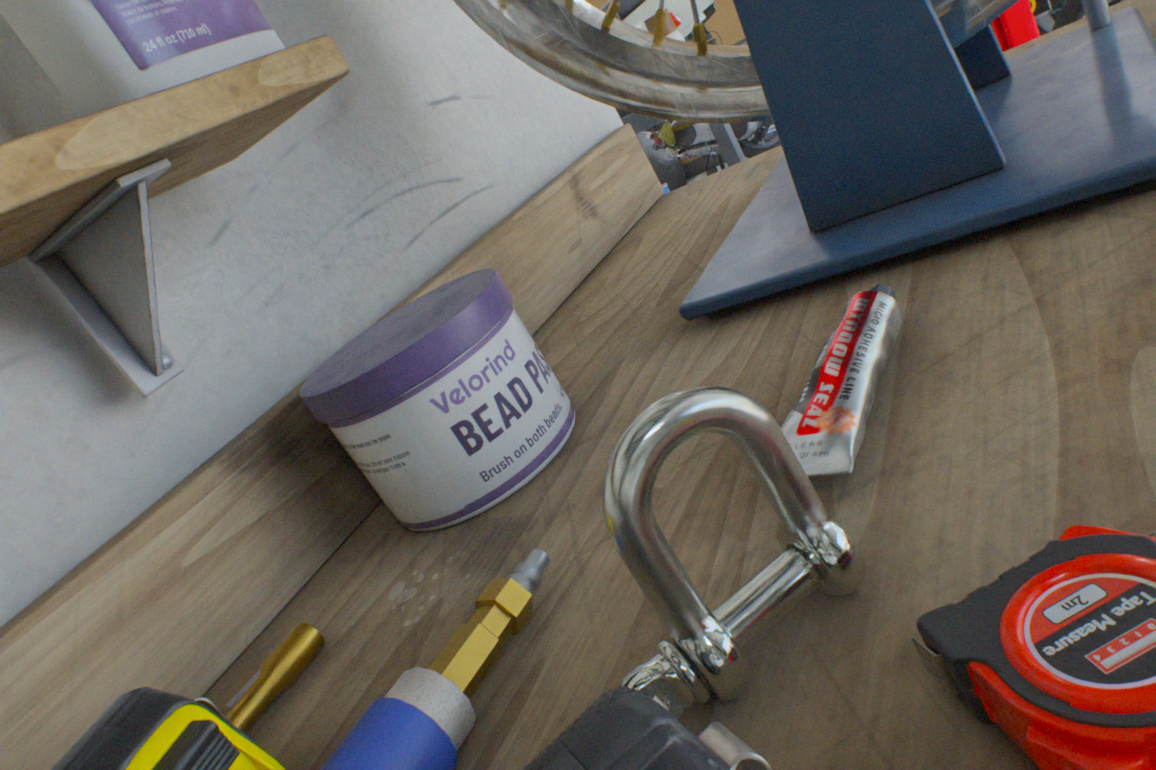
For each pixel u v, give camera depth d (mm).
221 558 377
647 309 514
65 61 315
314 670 327
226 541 380
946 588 199
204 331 421
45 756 307
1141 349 239
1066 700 137
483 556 338
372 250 524
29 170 247
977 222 344
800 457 260
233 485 389
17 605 330
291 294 468
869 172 397
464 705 232
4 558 331
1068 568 159
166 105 288
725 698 195
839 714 183
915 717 173
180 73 323
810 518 201
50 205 267
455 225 592
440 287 440
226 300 435
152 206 413
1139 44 424
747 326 407
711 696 208
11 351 349
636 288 568
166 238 416
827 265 386
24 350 353
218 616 369
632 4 3605
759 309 419
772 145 3789
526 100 699
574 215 674
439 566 351
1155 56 397
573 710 229
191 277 422
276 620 390
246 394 432
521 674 256
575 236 668
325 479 431
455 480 366
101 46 308
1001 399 252
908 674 183
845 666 194
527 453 375
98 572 335
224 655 368
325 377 383
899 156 387
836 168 403
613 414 398
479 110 645
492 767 226
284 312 462
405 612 331
